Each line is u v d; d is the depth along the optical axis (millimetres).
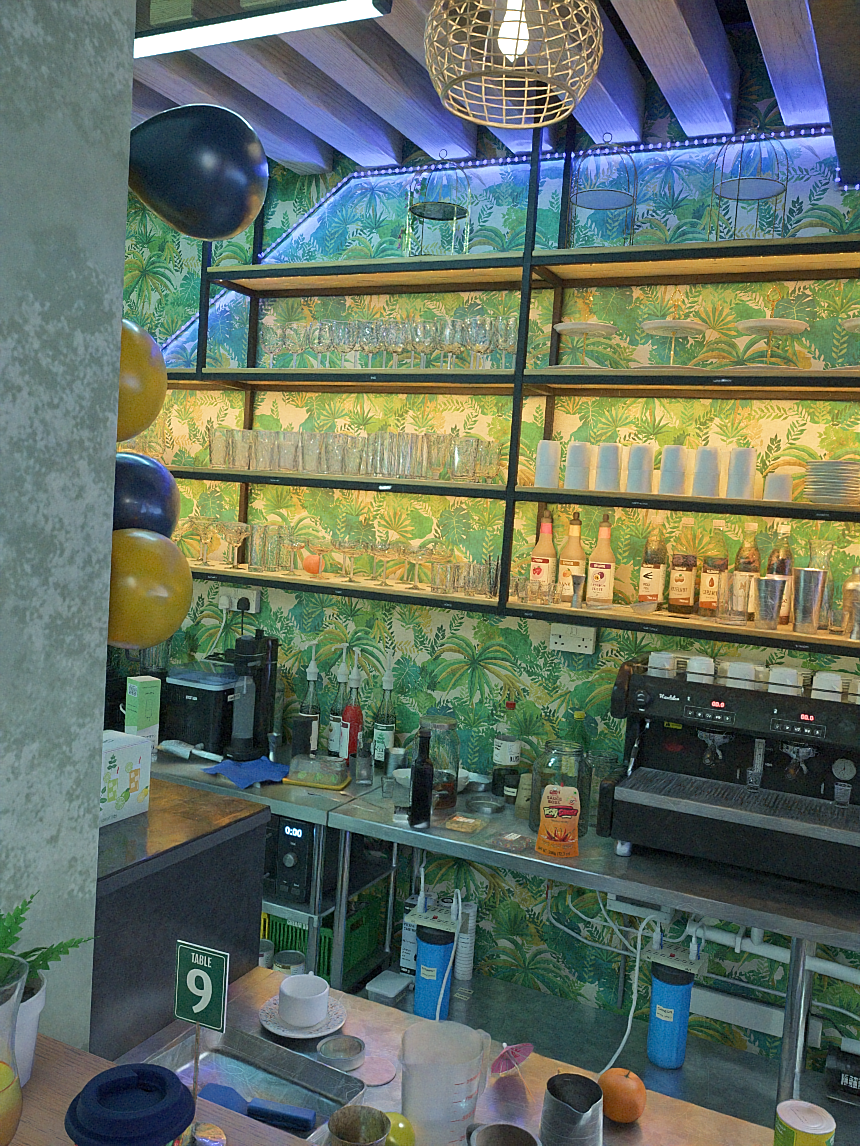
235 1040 1595
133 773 1772
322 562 3510
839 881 2497
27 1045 1063
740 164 2754
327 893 3250
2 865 1293
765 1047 3075
